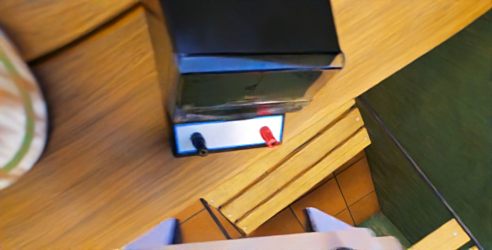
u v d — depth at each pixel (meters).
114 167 0.281
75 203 0.288
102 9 0.213
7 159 0.232
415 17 0.305
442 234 0.671
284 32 0.187
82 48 0.221
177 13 0.165
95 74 0.231
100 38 0.221
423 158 0.983
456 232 0.666
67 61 0.222
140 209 0.321
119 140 0.268
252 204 0.783
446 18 0.320
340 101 0.334
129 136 0.269
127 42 0.227
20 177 0.257
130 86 0.245
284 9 0.187
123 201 0.307
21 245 0.294
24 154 0.232
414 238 1.563
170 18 0.164
